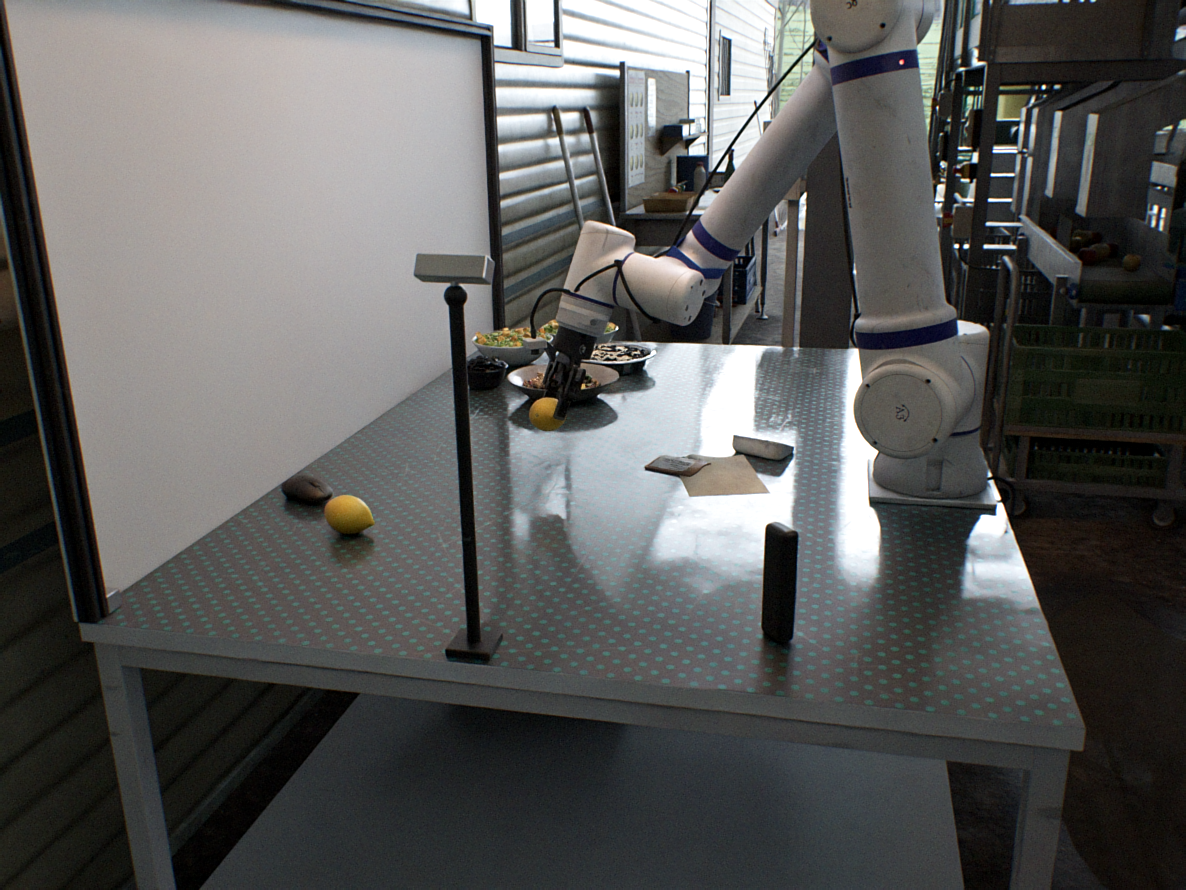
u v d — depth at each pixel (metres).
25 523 1.720
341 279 2.206
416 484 1.995
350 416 2.284
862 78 1.578
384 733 2.145
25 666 1.732
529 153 4.092
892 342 1.651
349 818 1.891
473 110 2.924
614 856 1.785
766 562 1.380
